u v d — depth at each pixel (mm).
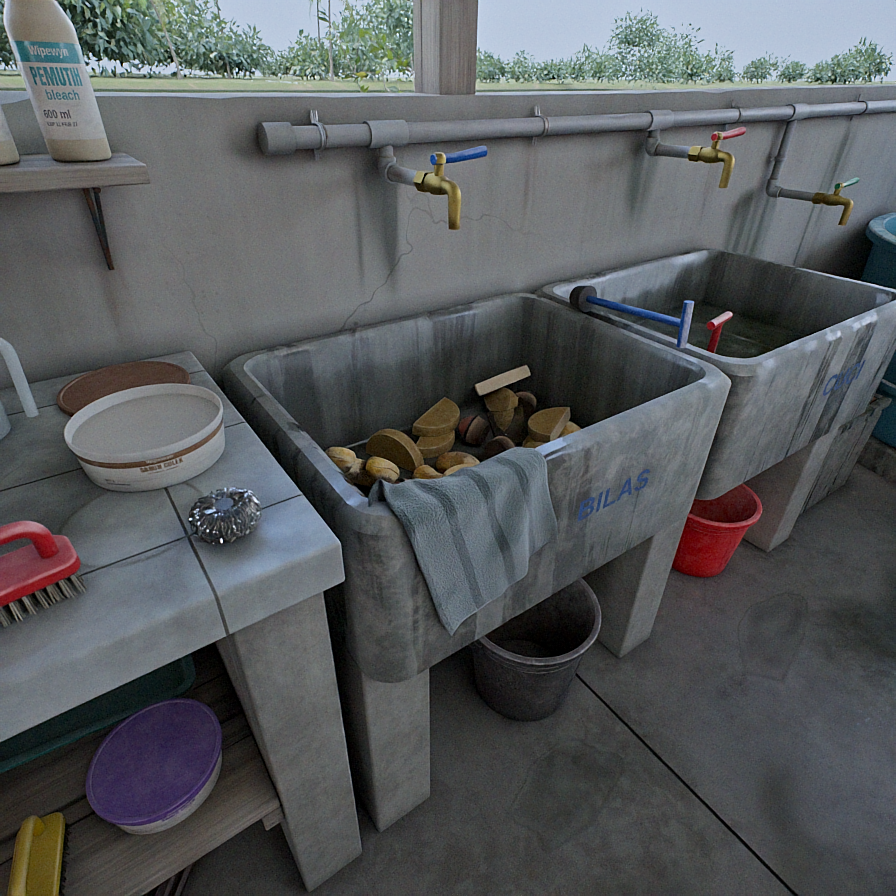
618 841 1100
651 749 1254
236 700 982
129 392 756
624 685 1378
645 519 1027
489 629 884
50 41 652
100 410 732
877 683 1395
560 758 1230
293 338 1121
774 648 1474
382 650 771
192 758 842
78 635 496
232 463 714
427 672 932
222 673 1025
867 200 2256
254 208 972
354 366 1154
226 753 907
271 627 665
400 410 1278
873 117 1992
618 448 856
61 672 479
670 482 1016
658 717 1311
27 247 823
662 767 1218
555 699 1260
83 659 485
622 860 1075
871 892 1043
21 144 771
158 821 793
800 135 1791
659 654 1453
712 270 1717
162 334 979
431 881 1043
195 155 888
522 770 1207
